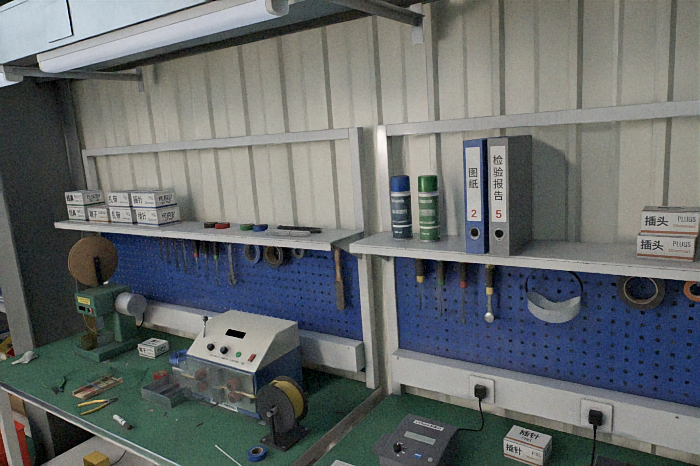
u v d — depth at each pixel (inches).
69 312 120.68
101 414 79.21
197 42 82.09
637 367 58.87
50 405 83.44
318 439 68.56
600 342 60.62
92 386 88.41
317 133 77.19
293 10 70.55
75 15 68.27
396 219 66.41
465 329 70.22
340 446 66.67
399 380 74.78
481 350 69.49
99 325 101.68
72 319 121.34
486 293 69.90
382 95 72.82
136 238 109.85
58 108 116.43
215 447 68.44
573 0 56.65
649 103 52.89
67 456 111.13
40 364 99.97
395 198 65.88
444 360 71.57
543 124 59.01
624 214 58.57
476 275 67.75
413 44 68.73
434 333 73.10
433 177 63.09
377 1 54.75
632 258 50.83
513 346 66.81
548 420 68.52
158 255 106.61
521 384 64.29
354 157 74.34
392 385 78.64
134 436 72.47
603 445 63.01
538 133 62.05
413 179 72.69
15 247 105.90
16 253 106.11
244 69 86.34
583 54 57.70
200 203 99.41
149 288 110.82
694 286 54.16
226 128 91.46
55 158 116.39
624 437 63.44
